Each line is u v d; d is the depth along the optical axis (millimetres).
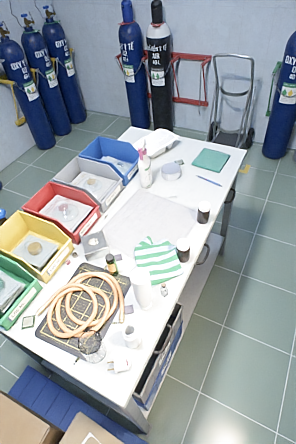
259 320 1764
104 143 1461
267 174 2677
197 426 1430
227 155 1434
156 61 2670
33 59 2806
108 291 986
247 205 2430
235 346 1673
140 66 2856
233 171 1365
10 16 2677
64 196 1257
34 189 2812
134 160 1449
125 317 920
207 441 1386
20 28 2801
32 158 3185
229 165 1398
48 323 911
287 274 1961
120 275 1025
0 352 1762
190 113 3192
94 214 1183
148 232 1151
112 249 1110
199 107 3090
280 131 2581
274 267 2006
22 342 892
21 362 1712
